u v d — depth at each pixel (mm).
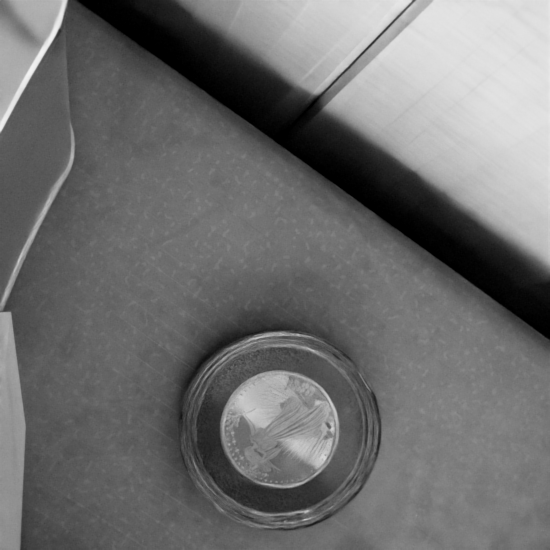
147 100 243
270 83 268
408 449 246
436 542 246
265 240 245
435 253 313
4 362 123
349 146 274
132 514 239
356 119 253
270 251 245
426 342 248
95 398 239
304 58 238
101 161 241
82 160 241
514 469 249
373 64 217
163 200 242
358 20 203
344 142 274
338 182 310
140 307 241
